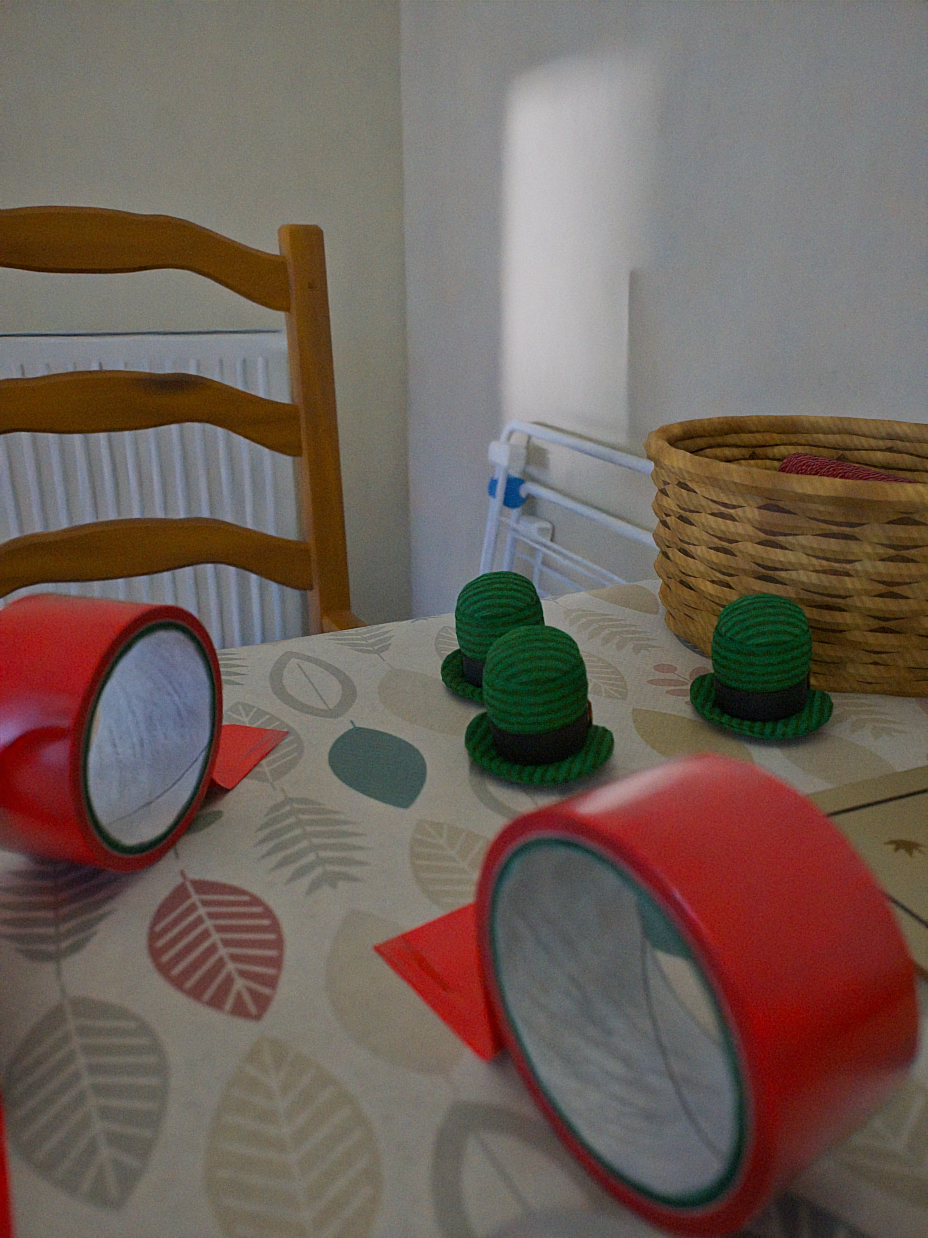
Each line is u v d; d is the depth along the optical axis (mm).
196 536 883
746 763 226
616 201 1027
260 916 316
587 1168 228
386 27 1479
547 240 1167
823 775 404
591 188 1067
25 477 1399
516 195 1223
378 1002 280
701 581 510
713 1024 273
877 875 331
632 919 267
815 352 797
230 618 1582
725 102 858
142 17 1355
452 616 576
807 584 463
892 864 337
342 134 1499
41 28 1316
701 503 494
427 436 1605
